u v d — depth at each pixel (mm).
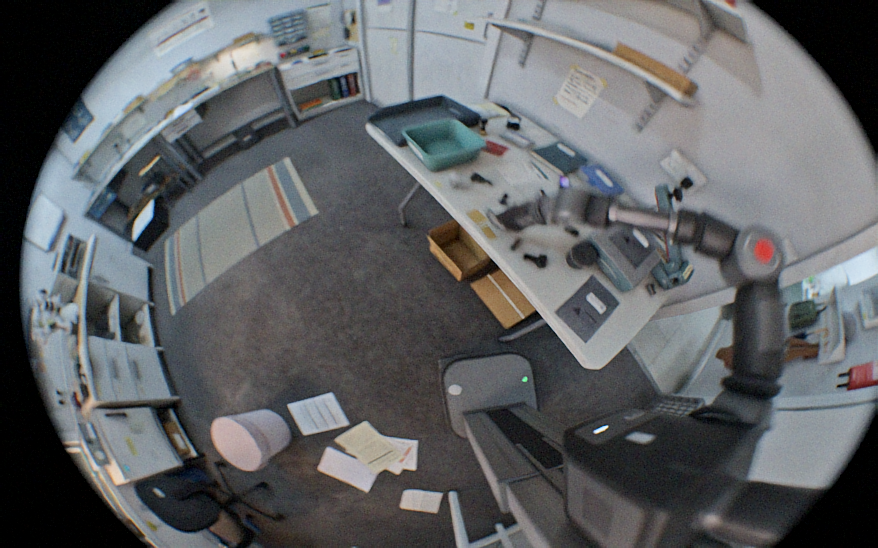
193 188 1376
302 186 1452
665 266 569
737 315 188
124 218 934
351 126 1739
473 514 857
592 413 1141
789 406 295
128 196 892
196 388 883
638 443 159
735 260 188
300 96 1670
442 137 703
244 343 1061
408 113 759
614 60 282
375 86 1666
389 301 1254
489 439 575
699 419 156
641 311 577
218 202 1345
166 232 1193
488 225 610
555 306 555
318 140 1647
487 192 649
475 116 706
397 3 583
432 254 1369
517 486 311
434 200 1501
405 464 955
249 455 591
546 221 420
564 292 569
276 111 1637
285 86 1321
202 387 898
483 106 834
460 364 953
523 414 768
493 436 595
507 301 1275
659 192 464
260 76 1118
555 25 375
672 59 241
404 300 1264
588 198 345
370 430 1001
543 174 704
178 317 1012
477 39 671
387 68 1302
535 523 188
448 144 707
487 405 903
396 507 836
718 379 987
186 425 747
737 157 313
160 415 647
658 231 283
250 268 1215
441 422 1068
